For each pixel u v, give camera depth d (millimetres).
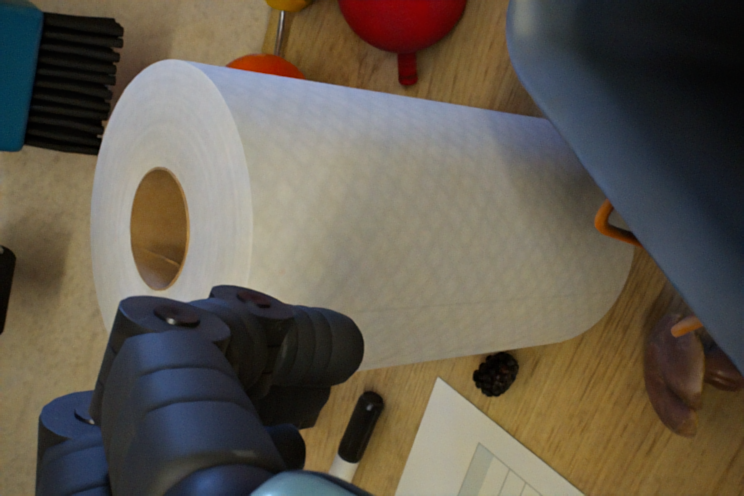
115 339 94
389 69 540
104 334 697
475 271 330
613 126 272
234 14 628
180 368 83
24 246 615
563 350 439
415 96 522
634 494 407
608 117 274
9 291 548
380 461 549
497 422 473
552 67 285
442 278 318
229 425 73
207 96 276
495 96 473
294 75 565
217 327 99
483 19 479
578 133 271
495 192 337
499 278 342
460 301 331
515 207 344
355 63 566
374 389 553
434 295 319
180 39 611
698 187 263
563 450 439
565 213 367
